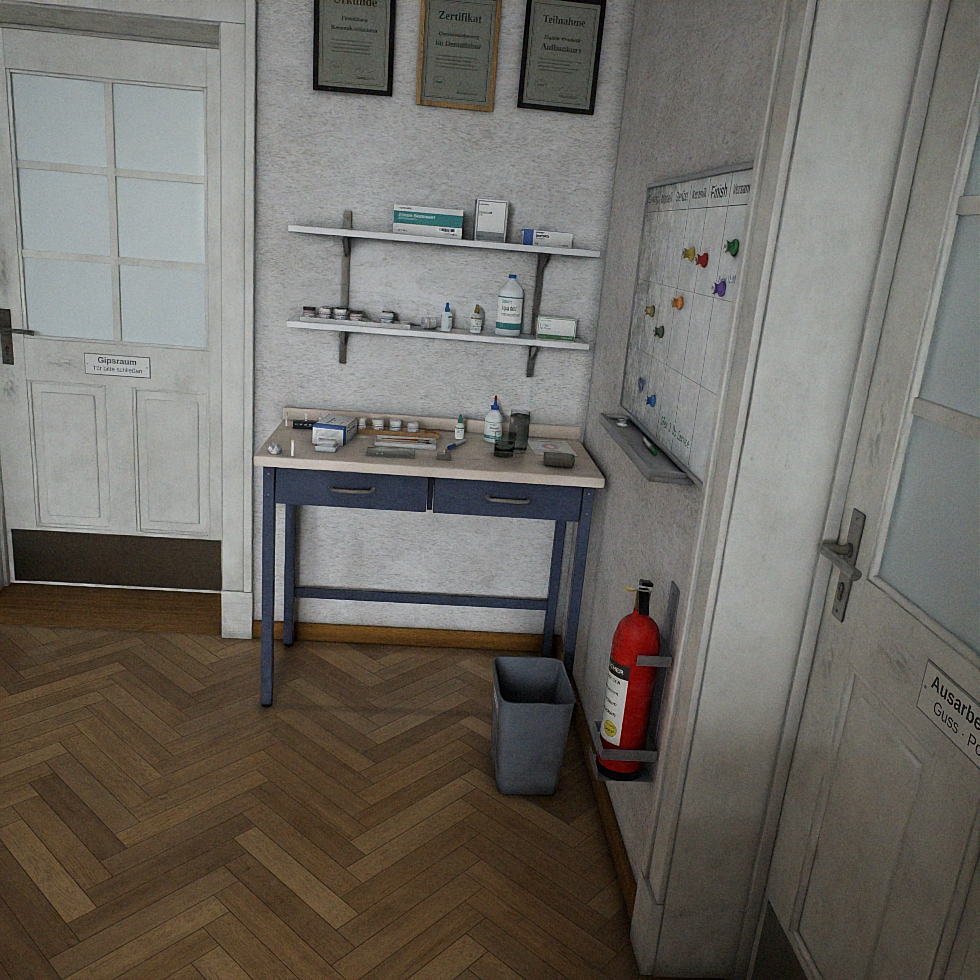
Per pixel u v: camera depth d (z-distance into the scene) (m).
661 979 1.906
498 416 2.951
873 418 1.528
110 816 2.270
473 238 2.841
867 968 1.452
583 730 2.744
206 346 3.338
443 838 2.295
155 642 3.192
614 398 2.682
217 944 1.903
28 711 2.699
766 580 1.653
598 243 2.962
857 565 1.551
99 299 3.282
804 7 1.386
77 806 2.297
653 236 2.271
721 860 1.834
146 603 3.488
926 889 1.291
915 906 1.315
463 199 2.896
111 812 2.285
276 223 2.884
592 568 2.852
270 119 2.792
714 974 1.921
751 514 1.612
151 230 3.223
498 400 3.098
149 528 3.546
